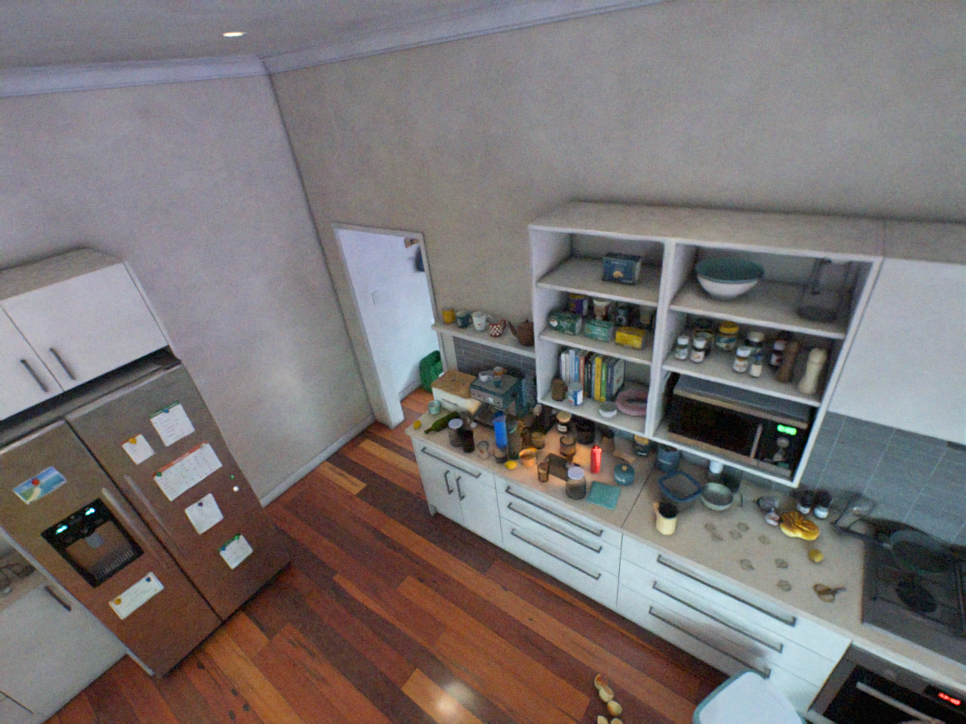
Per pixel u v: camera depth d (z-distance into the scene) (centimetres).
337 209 331.6
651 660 254.2
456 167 251.8
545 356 237.3
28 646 241.9
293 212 340.9
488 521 305.6
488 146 233.7
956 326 129.2
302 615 298.0
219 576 281.9
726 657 229.9
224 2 128.8
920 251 131.7
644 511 231.5
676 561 216.7
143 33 161.1
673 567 214.9
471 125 233.5
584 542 252.9
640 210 195.7
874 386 148.8
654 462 258.4
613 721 227.3
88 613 239.8
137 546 238.6
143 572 244.4
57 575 213.2
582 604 284.4
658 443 248.4
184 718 254.8
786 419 172.7
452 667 262.1
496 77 213.4
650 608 244.6
